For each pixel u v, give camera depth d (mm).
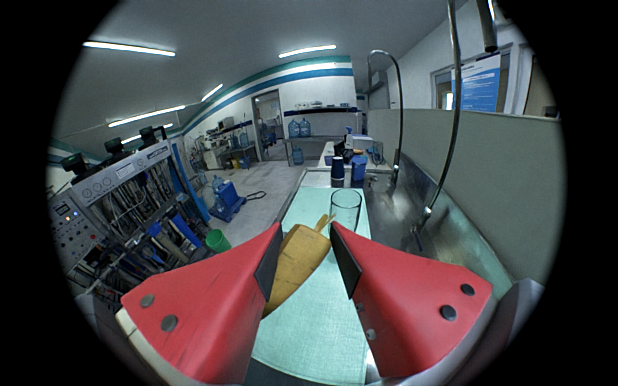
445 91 1099
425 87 856
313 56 1741
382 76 2043
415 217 333
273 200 1886
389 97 2341
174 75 616
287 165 3116
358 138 1142
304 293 202
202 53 602
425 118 280
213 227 1357
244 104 2783
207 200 2007
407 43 563
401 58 1037
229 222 1467
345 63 1730
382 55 1222
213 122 3289
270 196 1989
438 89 1321
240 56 1165
